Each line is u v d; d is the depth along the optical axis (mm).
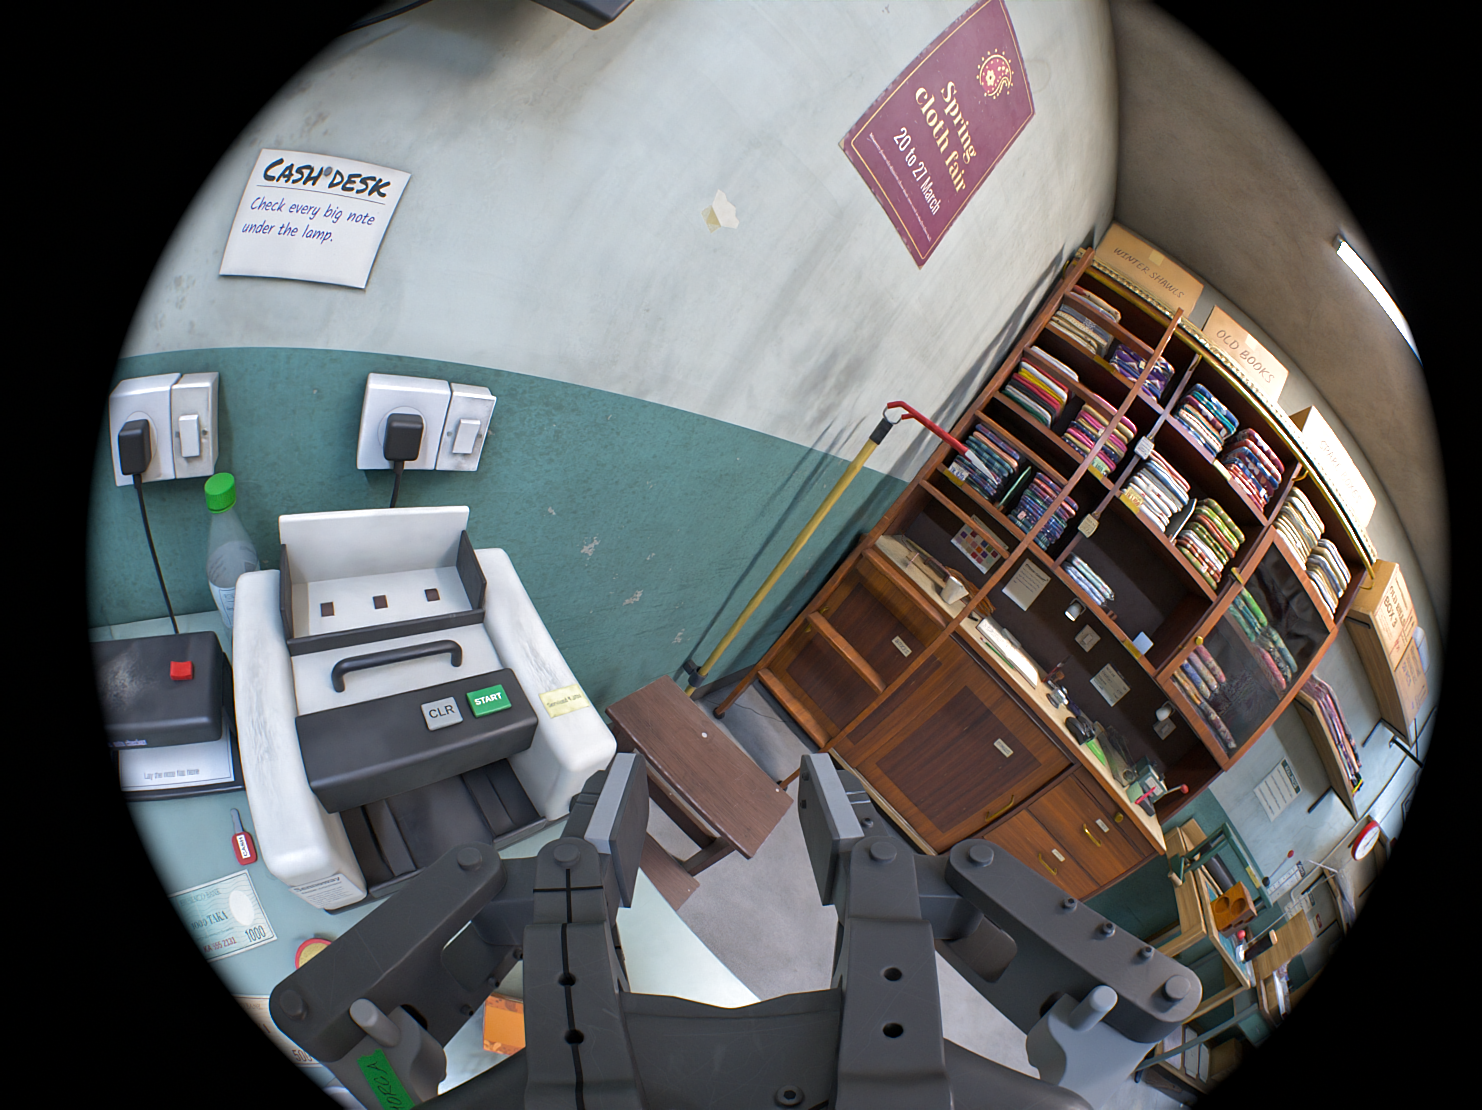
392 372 266
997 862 61
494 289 288
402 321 243
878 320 709
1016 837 1218
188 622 152
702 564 920
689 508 750
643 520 686
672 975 271
